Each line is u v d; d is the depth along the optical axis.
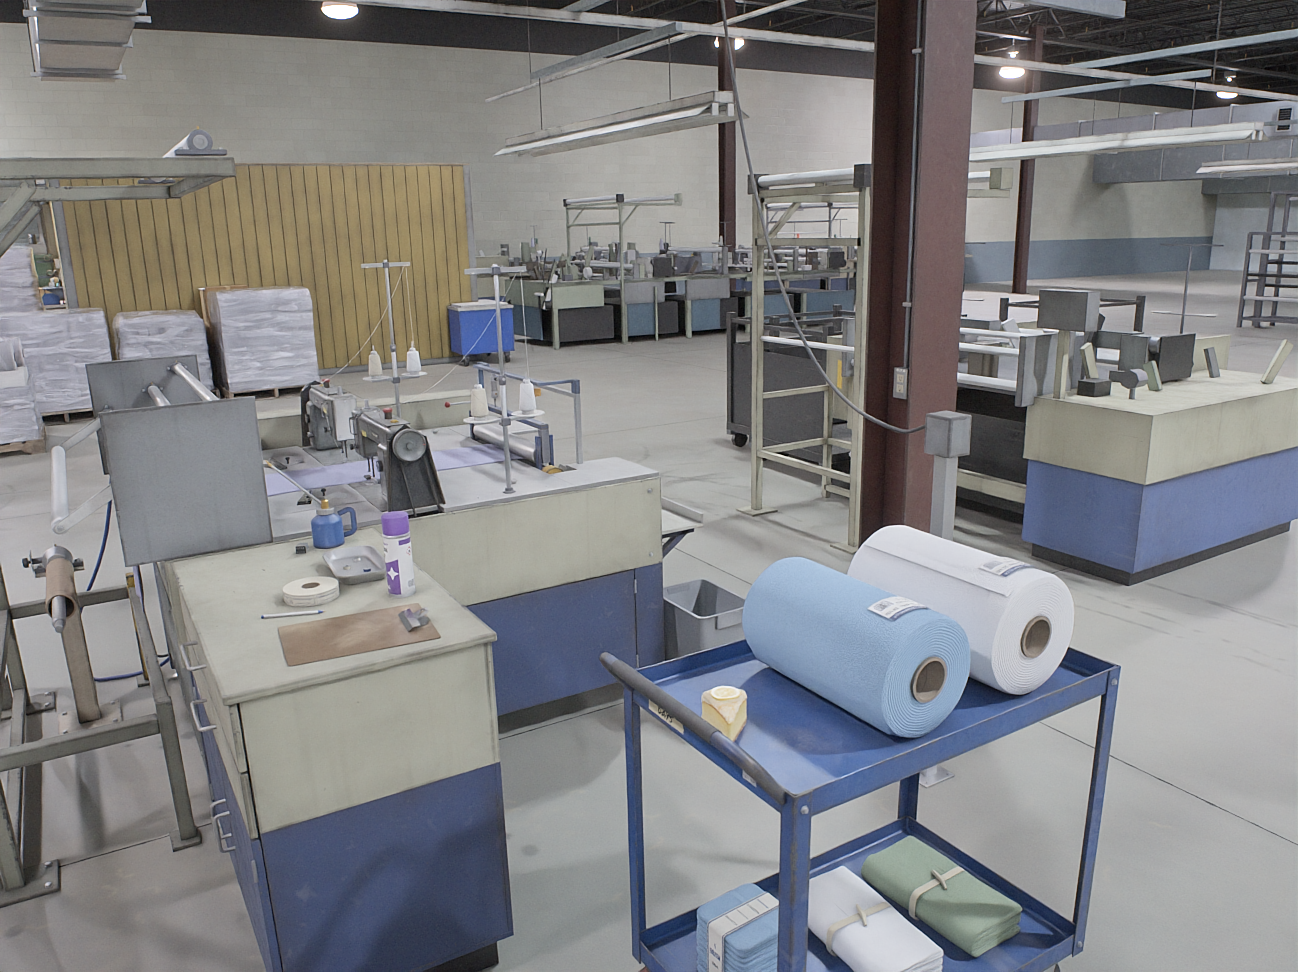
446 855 2.199
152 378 3.753
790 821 1.575
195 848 2.869
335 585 2.355
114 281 11.338
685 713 1.652
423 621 2.189
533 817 3.001
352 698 1.999
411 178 12.867
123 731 2.731
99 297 11.294
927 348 3.610
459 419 4.472
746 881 2.679
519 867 2.762
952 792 3.072
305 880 2.032
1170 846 2.762
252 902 2.211
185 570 2.577
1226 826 2.843
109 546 5.789
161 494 2.661
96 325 9.940
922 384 3.637
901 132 3.602
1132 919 2.474
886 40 3.494
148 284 11.533
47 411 9.842
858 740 1.801
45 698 3.817
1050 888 2.607
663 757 3.328
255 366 10.876
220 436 2.709
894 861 2.367
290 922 2.035
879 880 2.338
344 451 3.959
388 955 2.178
